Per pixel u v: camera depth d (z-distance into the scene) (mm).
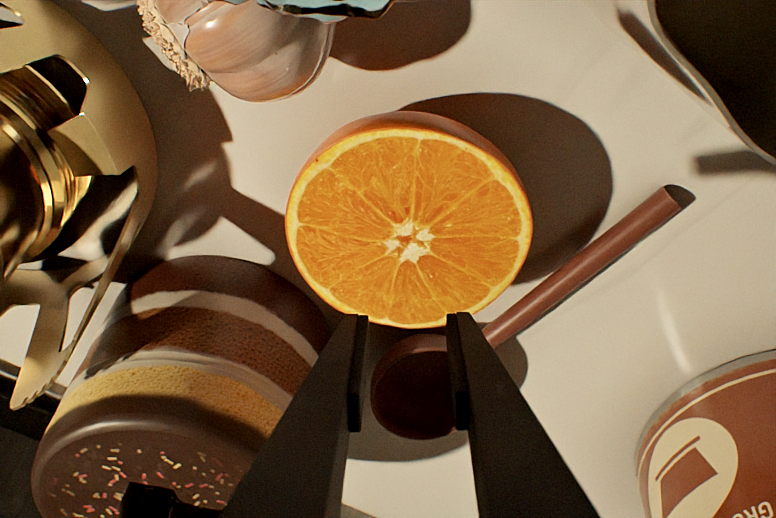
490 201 220
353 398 125
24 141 220
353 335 145
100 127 216
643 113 236
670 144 241
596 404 310
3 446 603
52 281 276
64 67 236
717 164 245
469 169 214
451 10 220
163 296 258
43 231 237
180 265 270
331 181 217
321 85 235
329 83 235
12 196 212
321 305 286
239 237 270
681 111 235
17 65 198
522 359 297
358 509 357
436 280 237
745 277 270
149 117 244
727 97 155
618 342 290
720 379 288
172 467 226
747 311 278
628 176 249
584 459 329
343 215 224
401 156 212
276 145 248
